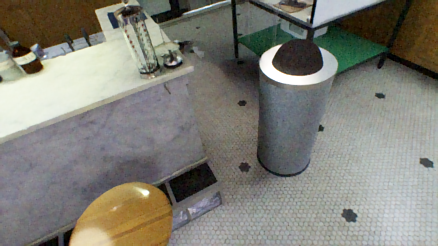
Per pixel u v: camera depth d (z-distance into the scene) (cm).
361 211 138.6
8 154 86.1
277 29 265.8
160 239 73.6
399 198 141.5
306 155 148.1
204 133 196.5
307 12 162.6
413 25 204.7
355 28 253.6
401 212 135.8
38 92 93.9
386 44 231.9
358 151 167.8
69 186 108.9
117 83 92.1
